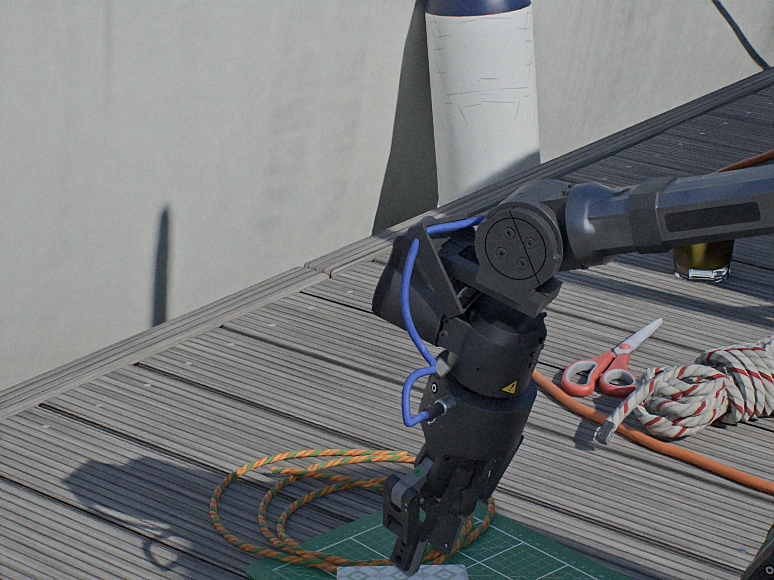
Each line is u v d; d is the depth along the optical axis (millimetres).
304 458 1782
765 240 2310
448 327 1360
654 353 2003
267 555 1603
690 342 2027
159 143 2487
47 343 2523
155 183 2513
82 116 2370
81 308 2533
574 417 1859
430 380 1390
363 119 2774
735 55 3673
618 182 2513
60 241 2436
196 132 2527
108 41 2360
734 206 1244
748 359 1829
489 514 1659
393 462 1774
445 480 1411
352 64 2704
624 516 1677
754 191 1237
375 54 2734
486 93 2721
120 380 1945
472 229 1379
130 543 1636
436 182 2993
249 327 2069
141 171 2485
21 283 2428
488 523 1648
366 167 2828
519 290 1315
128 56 2391
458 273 1344
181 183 2547
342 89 2710
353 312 2107
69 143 2374
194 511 1688
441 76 2743
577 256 1301
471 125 2738
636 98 3398
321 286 2181
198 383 1940
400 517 1403
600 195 1296
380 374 1958
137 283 2585
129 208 2498
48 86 2317
